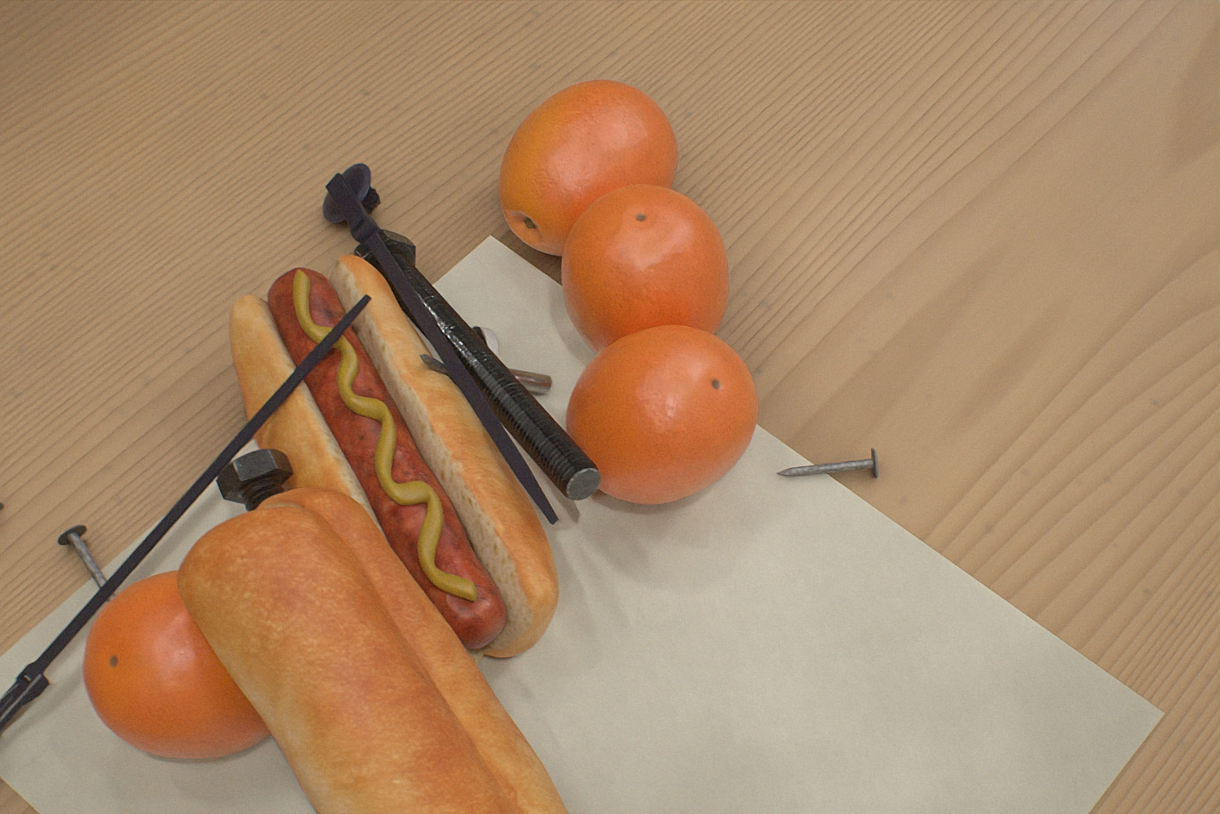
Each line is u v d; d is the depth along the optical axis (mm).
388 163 702
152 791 570
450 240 685
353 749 494
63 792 569
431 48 733
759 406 653
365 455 589
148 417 640
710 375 586
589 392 597
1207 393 664
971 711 596
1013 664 605
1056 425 654
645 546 622
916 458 645
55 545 613
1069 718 596
